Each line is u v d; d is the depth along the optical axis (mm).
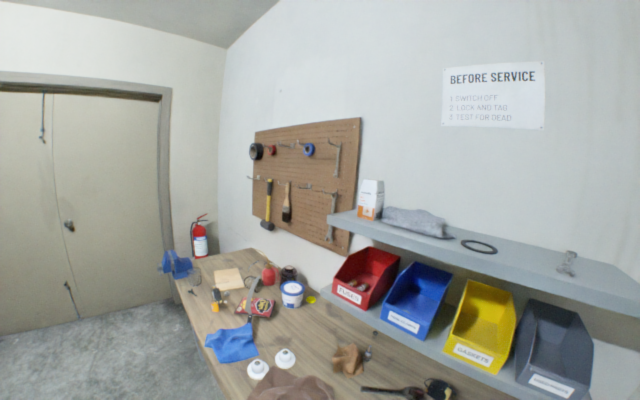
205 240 1897
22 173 865
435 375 542
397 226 553
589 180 308
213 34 1485
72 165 1147
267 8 1195
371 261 792
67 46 850
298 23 1007
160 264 1824
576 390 188
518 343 362
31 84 761
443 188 601
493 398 413
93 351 1034
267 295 988
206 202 1992
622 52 198
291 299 887
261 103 1326
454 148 564
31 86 776
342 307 620
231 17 1274
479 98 487
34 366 695
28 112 822
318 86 944
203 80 1709
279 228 1268
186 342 1423
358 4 724
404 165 690
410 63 622
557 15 283
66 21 782
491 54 437
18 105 757
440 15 512
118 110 1332
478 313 508
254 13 1247
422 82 605
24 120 813
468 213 550
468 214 550
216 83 1806
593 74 261
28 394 526
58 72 861
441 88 564
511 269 301
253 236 1533
